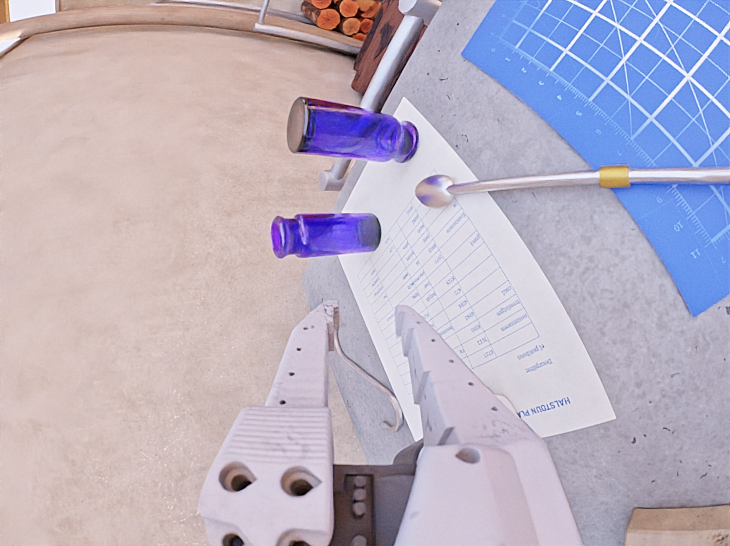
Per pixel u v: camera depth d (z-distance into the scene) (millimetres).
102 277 286
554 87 97
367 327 265
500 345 146
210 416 271
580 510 96
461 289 167
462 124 149
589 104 86
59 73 420
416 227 195
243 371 316
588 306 103
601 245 96
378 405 265
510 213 133
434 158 172
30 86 353
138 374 255
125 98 474
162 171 417
